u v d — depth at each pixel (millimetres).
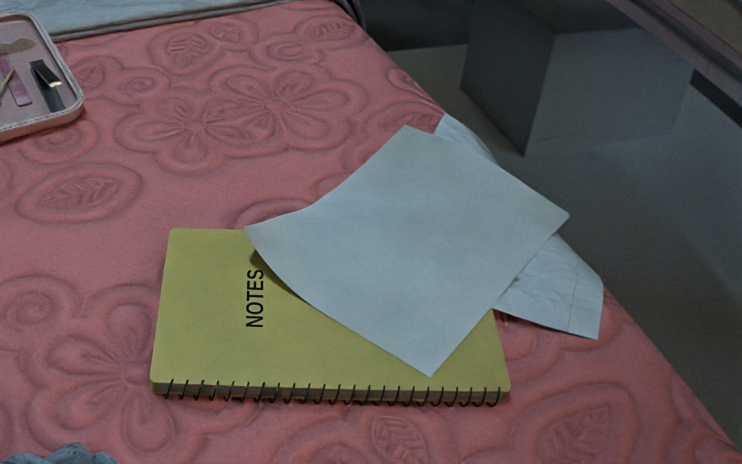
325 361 450
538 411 429
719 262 1009
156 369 448
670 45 520
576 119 1165
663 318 935
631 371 434
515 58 1157
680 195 1122
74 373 462
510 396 439
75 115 648
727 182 1148
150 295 507
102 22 757
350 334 464
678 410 410
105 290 511
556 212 555
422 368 443
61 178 598
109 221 560
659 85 1161
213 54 729
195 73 705
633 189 1132
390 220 541
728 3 444
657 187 1136
